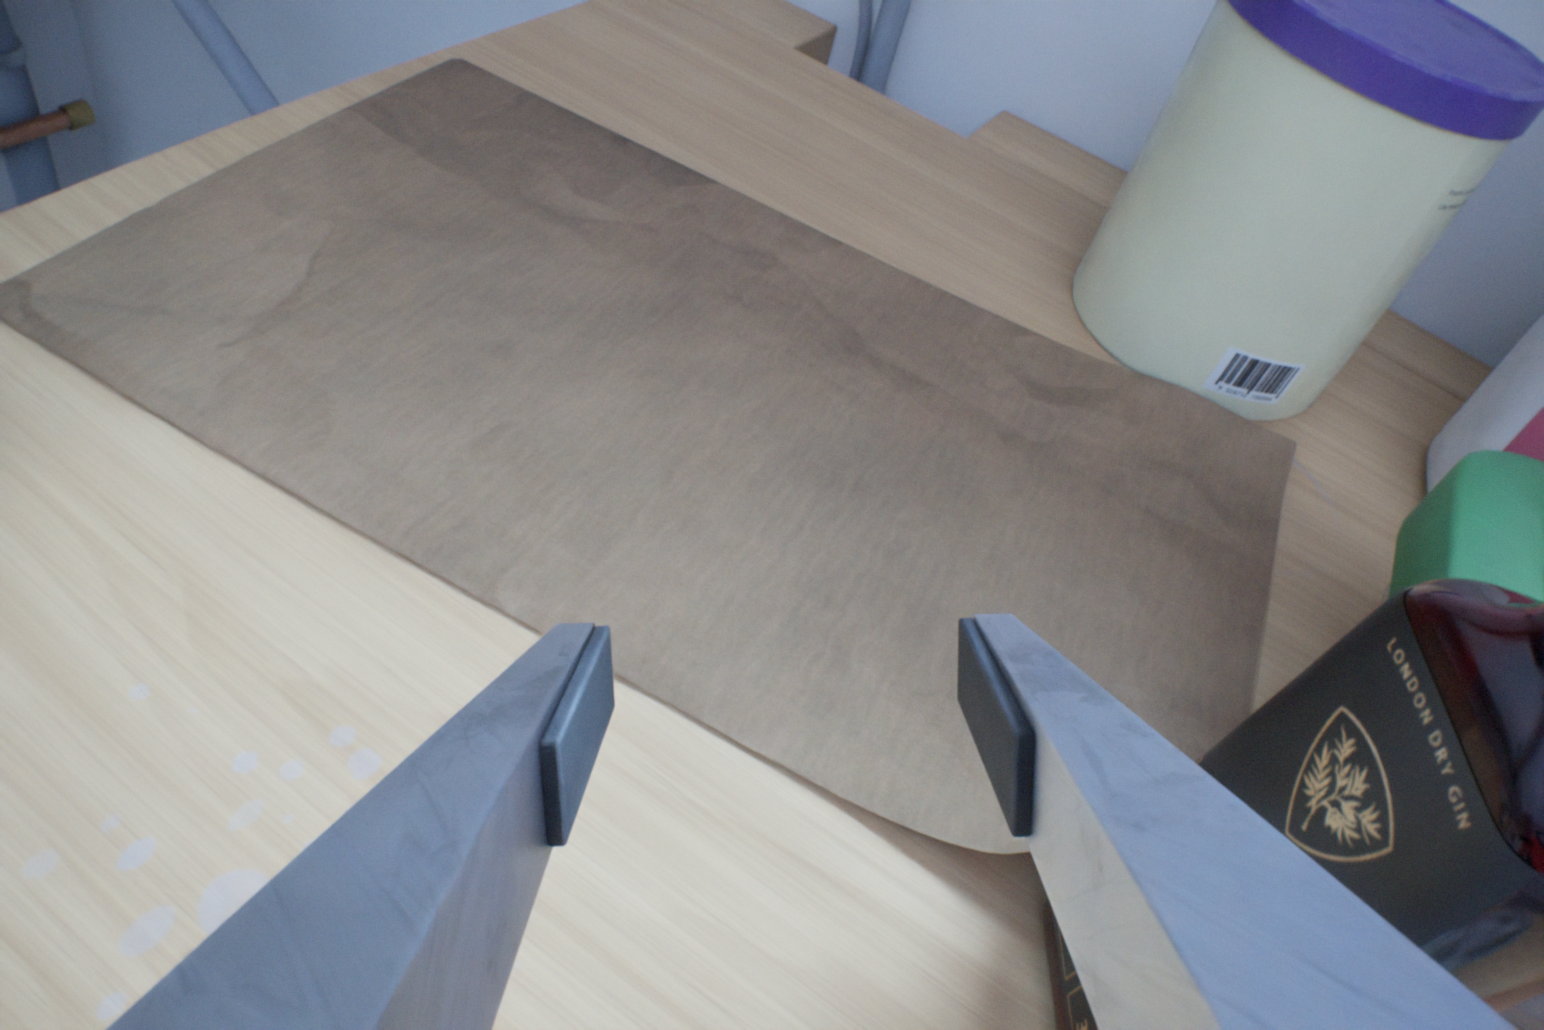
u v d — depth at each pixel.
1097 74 0.494
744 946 0.211
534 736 0.099
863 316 0.370
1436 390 0.436
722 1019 0.201
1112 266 0.384
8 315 0.276
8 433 0.252
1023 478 0.330
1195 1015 0.062
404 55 0.728
